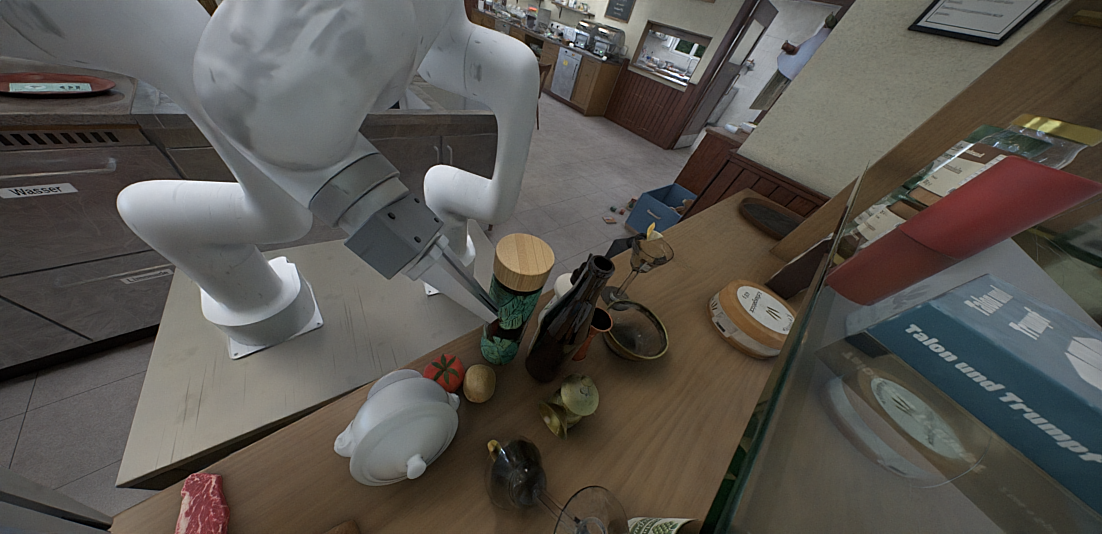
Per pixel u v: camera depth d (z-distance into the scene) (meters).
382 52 0.174
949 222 0.270
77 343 0.923
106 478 0.819
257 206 0.300
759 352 0.547
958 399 0.126
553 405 0.340
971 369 0.122
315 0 0.149
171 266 0.908
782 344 0.516
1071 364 0.118
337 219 0.208
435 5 0.245
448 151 1.296
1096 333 0.148
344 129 0.170
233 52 0.132
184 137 0.762
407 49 0.197
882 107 1.048
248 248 0.376
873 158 1.106
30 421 0.866
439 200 0.463
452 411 0.300
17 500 0.162
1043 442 0.109
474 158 1.416
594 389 0.348
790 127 1.258
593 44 4.844
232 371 0.422
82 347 0.985
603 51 4.562
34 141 0.628
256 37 0.136
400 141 1.129
